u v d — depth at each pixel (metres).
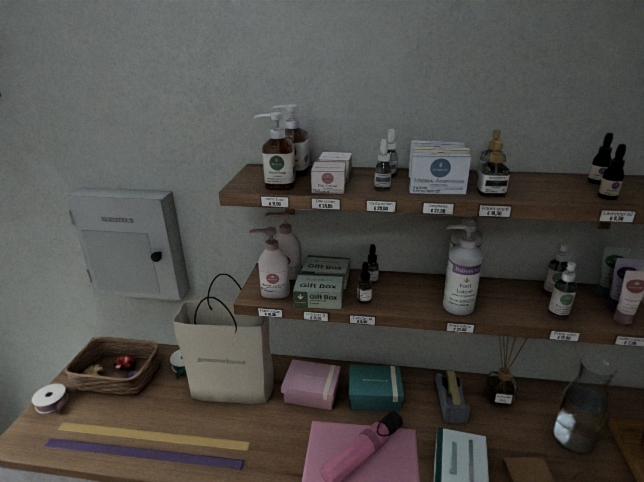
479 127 0.984
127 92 1.071
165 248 1.179
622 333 0.939
